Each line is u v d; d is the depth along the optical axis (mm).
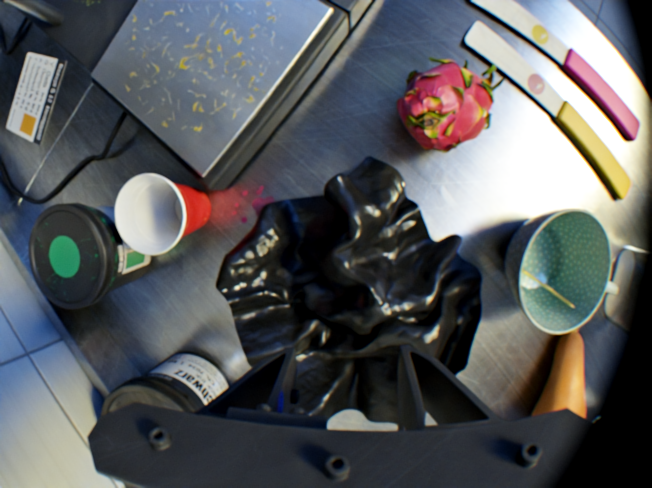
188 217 342
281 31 302
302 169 352
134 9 409
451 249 228
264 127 332
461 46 245
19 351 419
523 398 174
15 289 500
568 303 140
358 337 270
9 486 278
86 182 541
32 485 290
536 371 171
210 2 348
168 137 378
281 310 343
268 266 342
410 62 280
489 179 230
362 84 312
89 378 437
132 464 65
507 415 182
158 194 411
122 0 492
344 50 323
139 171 483
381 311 228
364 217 249
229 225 402
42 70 611
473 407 58
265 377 113
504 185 220
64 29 564
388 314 225
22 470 298
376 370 262
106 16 509
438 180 264
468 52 240
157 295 458
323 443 53
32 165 620
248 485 52
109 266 371
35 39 630
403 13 281
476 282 221
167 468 62
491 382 204
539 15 183
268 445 58
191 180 435
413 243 270
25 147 634
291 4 295
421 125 209
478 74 235
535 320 154
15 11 673
